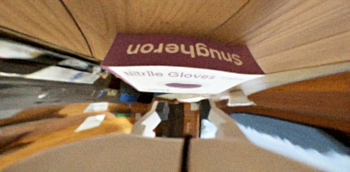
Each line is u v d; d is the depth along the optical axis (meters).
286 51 0.144
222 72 0.091
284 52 0.146
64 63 1.461
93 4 0.084
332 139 0.860
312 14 0.101
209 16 0.081
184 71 0.094
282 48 0.136
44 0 0.094
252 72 0.095
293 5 0.090
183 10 0.076
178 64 0.087
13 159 1.457
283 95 0.897
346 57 0.181
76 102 1.668
